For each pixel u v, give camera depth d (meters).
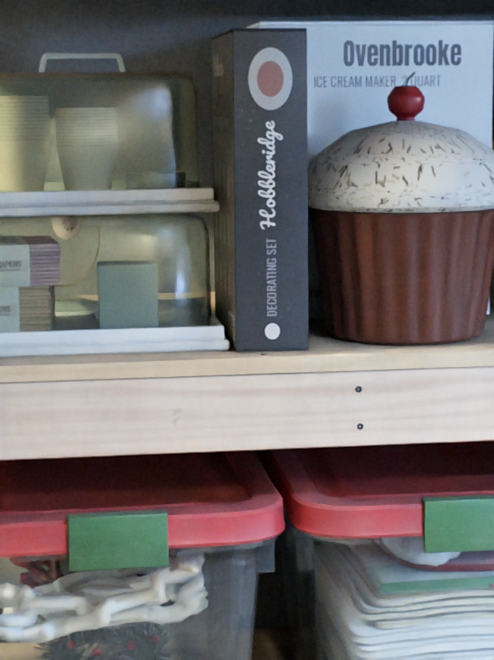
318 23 1.917
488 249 1.780
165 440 1.684
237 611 2.374
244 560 2.364
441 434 1.726
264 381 1.689
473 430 1.730
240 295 1.711
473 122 1.963
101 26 2.214
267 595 2.377
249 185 1.694
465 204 1.703
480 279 1.768
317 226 1.796
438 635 1.862
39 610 1.825
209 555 2.355
